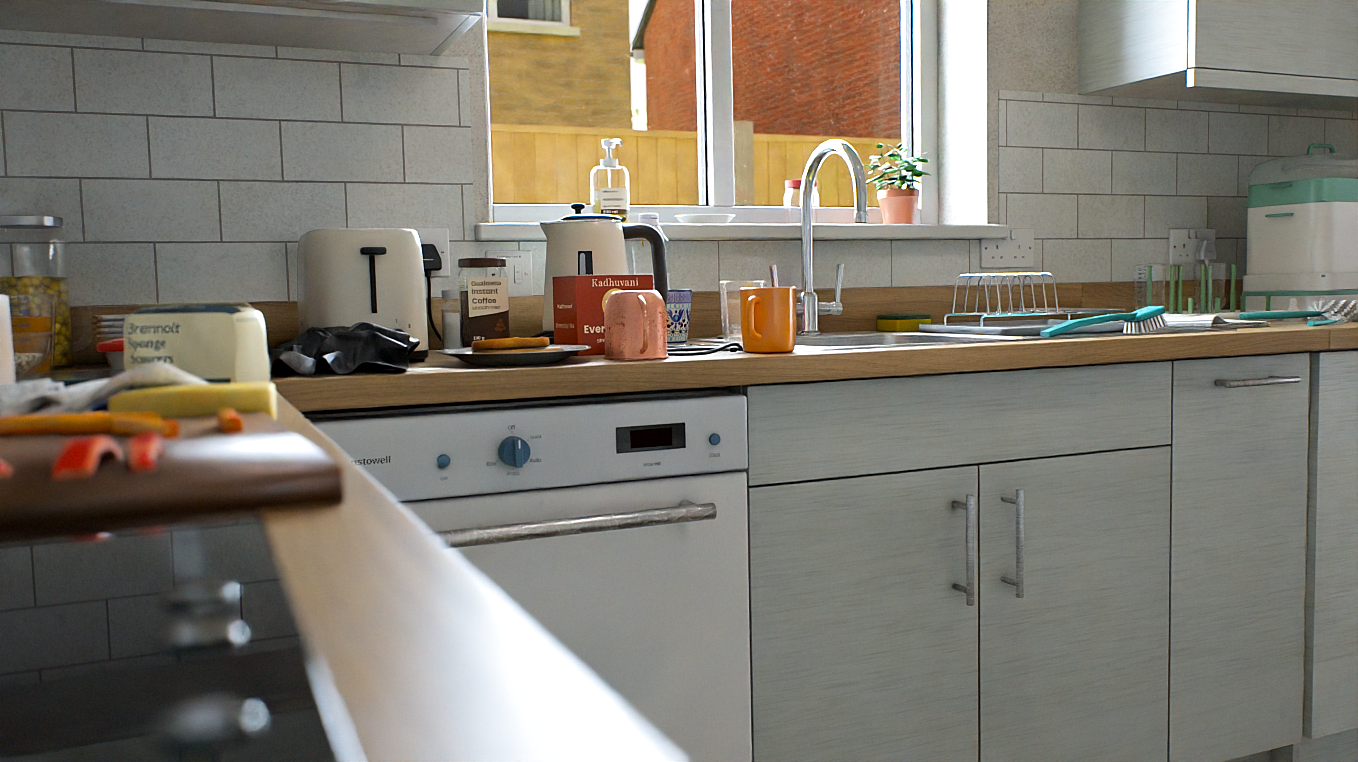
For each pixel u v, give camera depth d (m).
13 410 0.786
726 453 1.558
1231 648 1.992
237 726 0.227
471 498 1.426
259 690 0.252
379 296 1.578
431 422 1.395
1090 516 1.844
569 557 1.481
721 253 2.211
